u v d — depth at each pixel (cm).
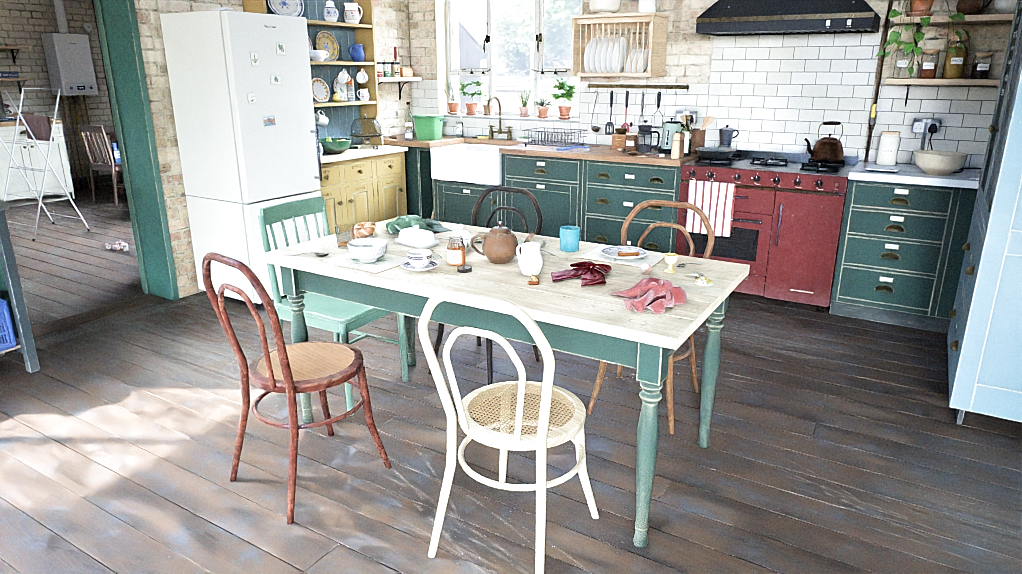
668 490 245.0
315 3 504.2
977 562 209.5
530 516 230.5
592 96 524.3
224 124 399.9
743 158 471.5
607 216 481.6
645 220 467.4
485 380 331.5
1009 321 271.2
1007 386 277.2
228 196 415.0
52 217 693.8
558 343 212.6
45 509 233.3
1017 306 268.5
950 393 294.9
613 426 288.9
